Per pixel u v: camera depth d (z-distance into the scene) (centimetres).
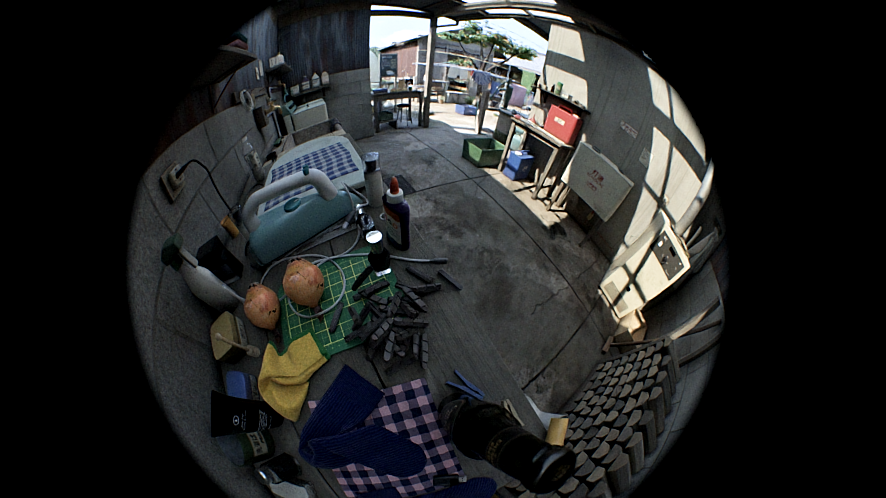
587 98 84.9
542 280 130.4
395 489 14.0
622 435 21.4
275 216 29.7
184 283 15.0
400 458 17.6
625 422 26.1
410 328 26.7
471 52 430.3
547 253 145.3
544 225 164.5
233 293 23.9
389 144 234.6
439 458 18.3
